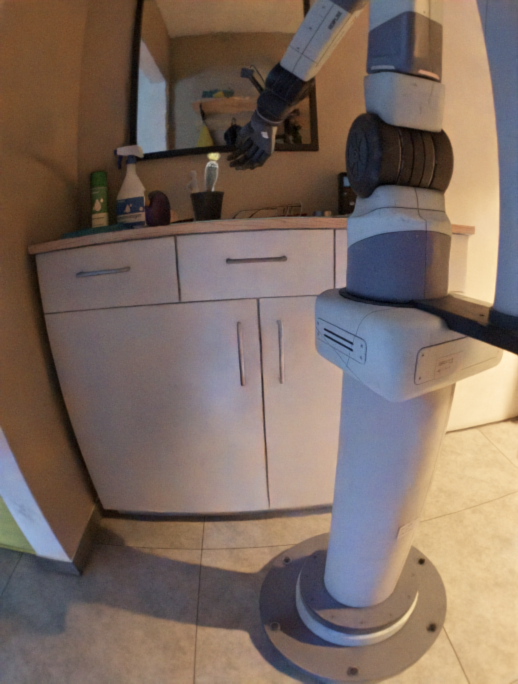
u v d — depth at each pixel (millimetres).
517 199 244
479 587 657
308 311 794
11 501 637
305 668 494
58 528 704
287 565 789
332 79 929
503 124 231
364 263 413
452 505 986
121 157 892
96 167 952
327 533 895
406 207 378
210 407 847
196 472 908
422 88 312
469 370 378
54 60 657
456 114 983
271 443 896
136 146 868
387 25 284
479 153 1034
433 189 384
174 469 899
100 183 889
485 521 883
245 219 733
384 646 525
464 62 911
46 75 642
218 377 824
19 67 517
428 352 334
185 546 897
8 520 712
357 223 409
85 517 868
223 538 936
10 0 384
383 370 347
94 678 442
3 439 580
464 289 812
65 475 809
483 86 945
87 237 681
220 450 890
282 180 1030
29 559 740
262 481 936
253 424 872
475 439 1325
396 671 458
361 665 487
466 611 597
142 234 694
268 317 790
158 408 836
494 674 406
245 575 801
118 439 856
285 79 503
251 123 626
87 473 948
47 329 746
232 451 894
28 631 509
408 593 584
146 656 530
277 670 520
